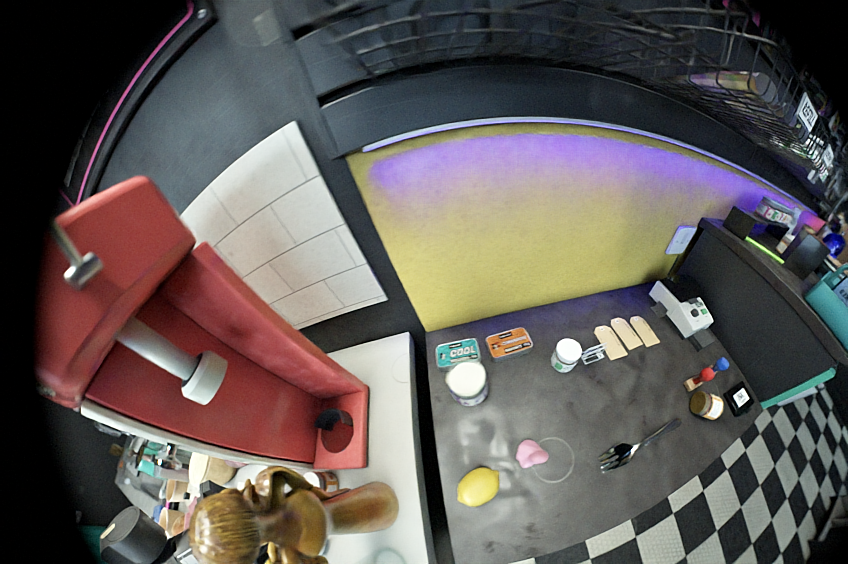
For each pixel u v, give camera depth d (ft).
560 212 0.959
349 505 0.605
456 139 0.619
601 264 1.327
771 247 0.692
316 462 0.941
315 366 0.871
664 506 2.199
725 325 1.012
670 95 0.376
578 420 1.044
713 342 1.036
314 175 0.571
